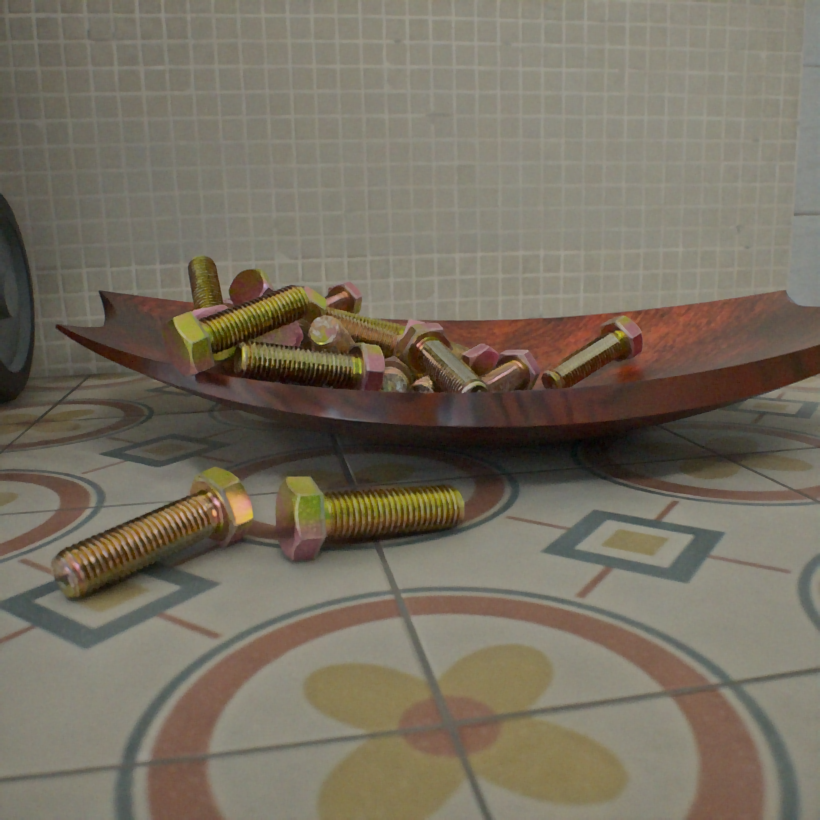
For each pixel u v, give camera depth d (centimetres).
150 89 70.2
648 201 80.8
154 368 40.1
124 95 69.9
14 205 70.2
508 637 24.2
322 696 21.4
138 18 68.8
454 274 78.8
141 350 46.8
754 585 27.2
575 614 25.6
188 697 21.5
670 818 16.5
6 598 27.7
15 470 43.4
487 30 74.4
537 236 79.5
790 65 80.5
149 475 41.9
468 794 17.4
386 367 47.0
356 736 19.6
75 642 24.5
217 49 70.5
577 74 76.8
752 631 24.1
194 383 38.9
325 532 29.4
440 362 43.5
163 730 20.0
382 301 78.1
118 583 28.8
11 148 69.1
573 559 29.8
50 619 26.1
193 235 73.5
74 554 27.2
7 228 63.1
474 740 19.3
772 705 20.3
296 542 29.2
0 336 61.0
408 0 72.5
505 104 76.2
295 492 29.4
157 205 72.4
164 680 22.3
